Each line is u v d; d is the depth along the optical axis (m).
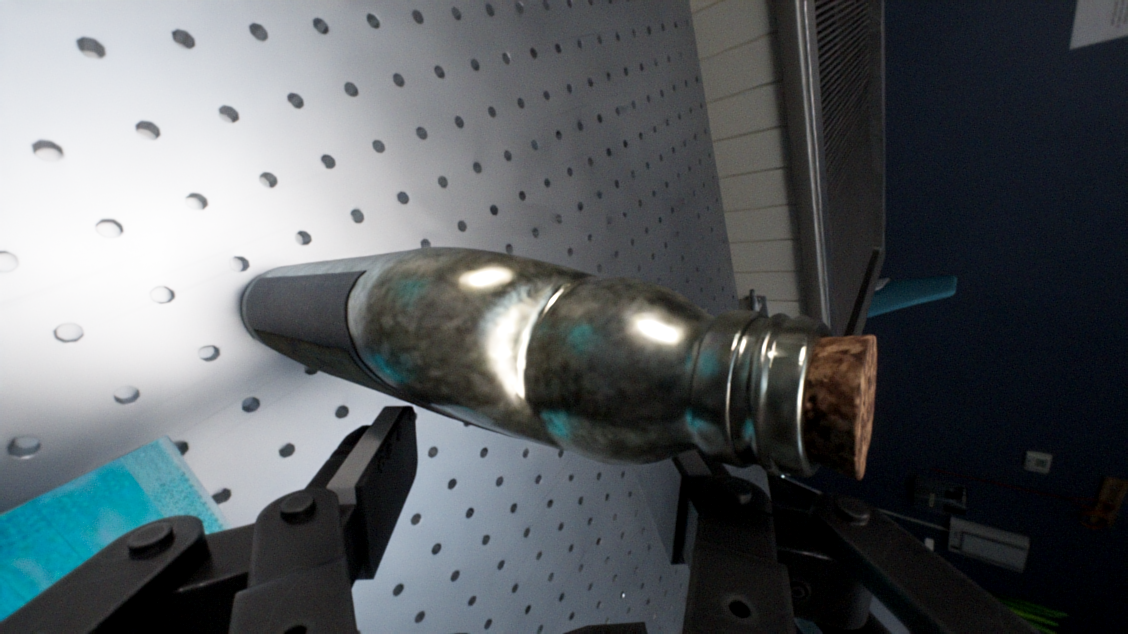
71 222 0.135
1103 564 2.468
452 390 0.082
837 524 0.073
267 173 0.174
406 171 0.214
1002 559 2.762
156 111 0.147
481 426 0.099
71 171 0.134
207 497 0.163
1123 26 1.436
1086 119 1.594
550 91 0.284
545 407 0.084
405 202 0.218
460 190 0.238
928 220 2.046
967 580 0.062
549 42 0.281
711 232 0.479
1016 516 2.613
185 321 0.156
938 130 1.848
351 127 0.194
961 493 2.713
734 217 0.608
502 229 0.261
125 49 0.141
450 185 0.233
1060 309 1.944
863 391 0.060
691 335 0.075
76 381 0.137
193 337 0.158
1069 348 2.004
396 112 0.209
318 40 0.182
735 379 0.066
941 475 2.754
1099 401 2.050
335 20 0.186
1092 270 1.811
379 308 0.084
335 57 0.187
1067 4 1.477
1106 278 1.800
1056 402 2.156
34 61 0.127
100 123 0.138
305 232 0.185
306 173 0.182
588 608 0.349
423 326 0.080
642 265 0.379
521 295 0.086
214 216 0.160
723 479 0.084
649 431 0.076
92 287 0.139
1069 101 1.593
